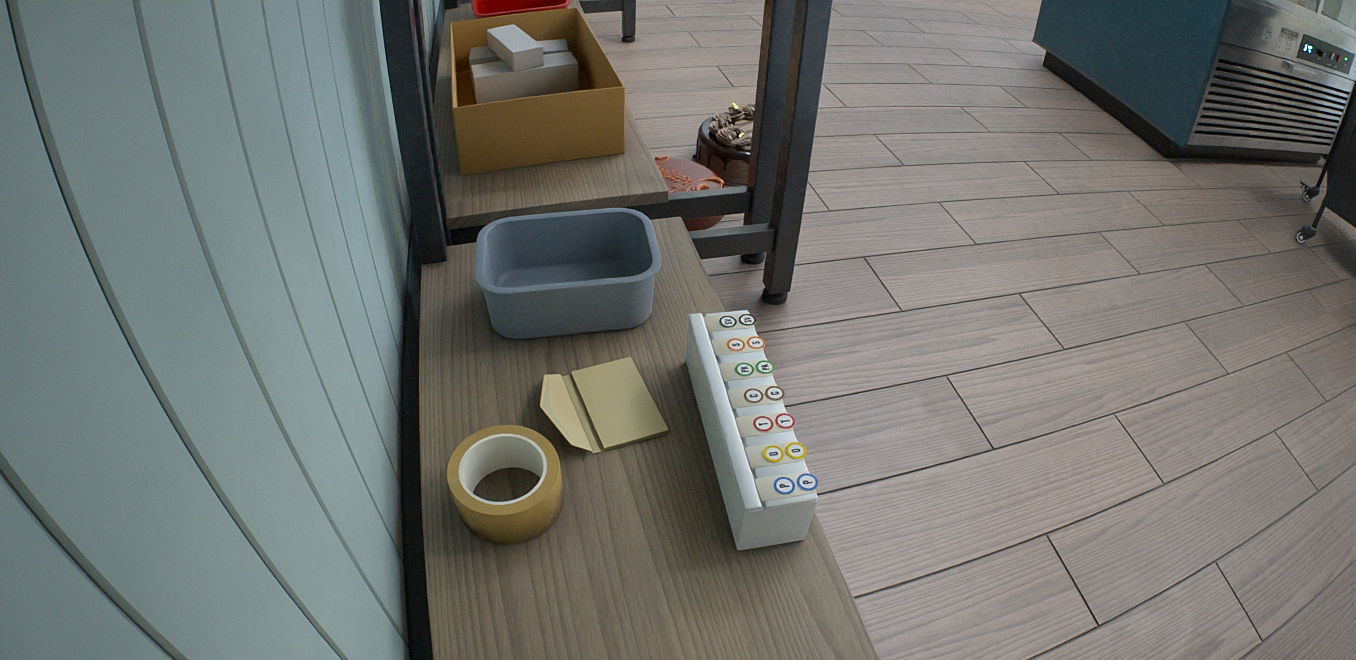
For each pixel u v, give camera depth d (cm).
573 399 77.6
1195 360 111.0
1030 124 180.0
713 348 75.3
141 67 22.8
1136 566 80.0
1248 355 112.8
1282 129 176.6
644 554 64.1
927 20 245.1
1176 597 75.9
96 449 18.1
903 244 131.1
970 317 116.5
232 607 26.5
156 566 20.6
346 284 61.7
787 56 99.8
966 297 120.4
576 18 143.9
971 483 90.9
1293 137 180.9
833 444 95.4
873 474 91.8
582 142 114.6
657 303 90.2
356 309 64.7
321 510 43.8
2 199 13.5
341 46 64.4
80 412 17.5
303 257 48.3
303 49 49.9
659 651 56.9
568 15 143.0
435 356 81.4
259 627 28.9
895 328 113.4
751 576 62.8
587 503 67.9
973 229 136.9
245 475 31.8
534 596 60.1
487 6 164.7
